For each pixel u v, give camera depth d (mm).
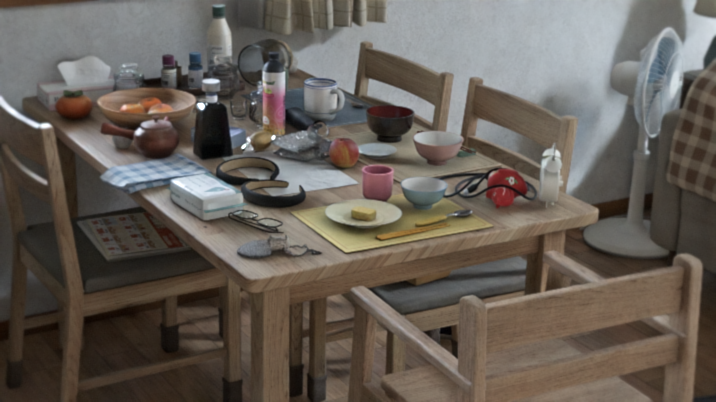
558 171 2757
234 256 2499
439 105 3472
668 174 4015
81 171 3750
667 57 4296
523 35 4412
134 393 3497
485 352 2074
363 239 2587
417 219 2700
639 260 4465
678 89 4856
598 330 3933
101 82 3524
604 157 4771
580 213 2768
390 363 3048
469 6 4263
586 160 4731
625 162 4832
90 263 3176
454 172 2994
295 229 2641
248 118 3384
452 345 3669
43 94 3438
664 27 4726
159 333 3844
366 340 2414
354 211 2672
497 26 4345
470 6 4265
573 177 4724
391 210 2707
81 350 3729
